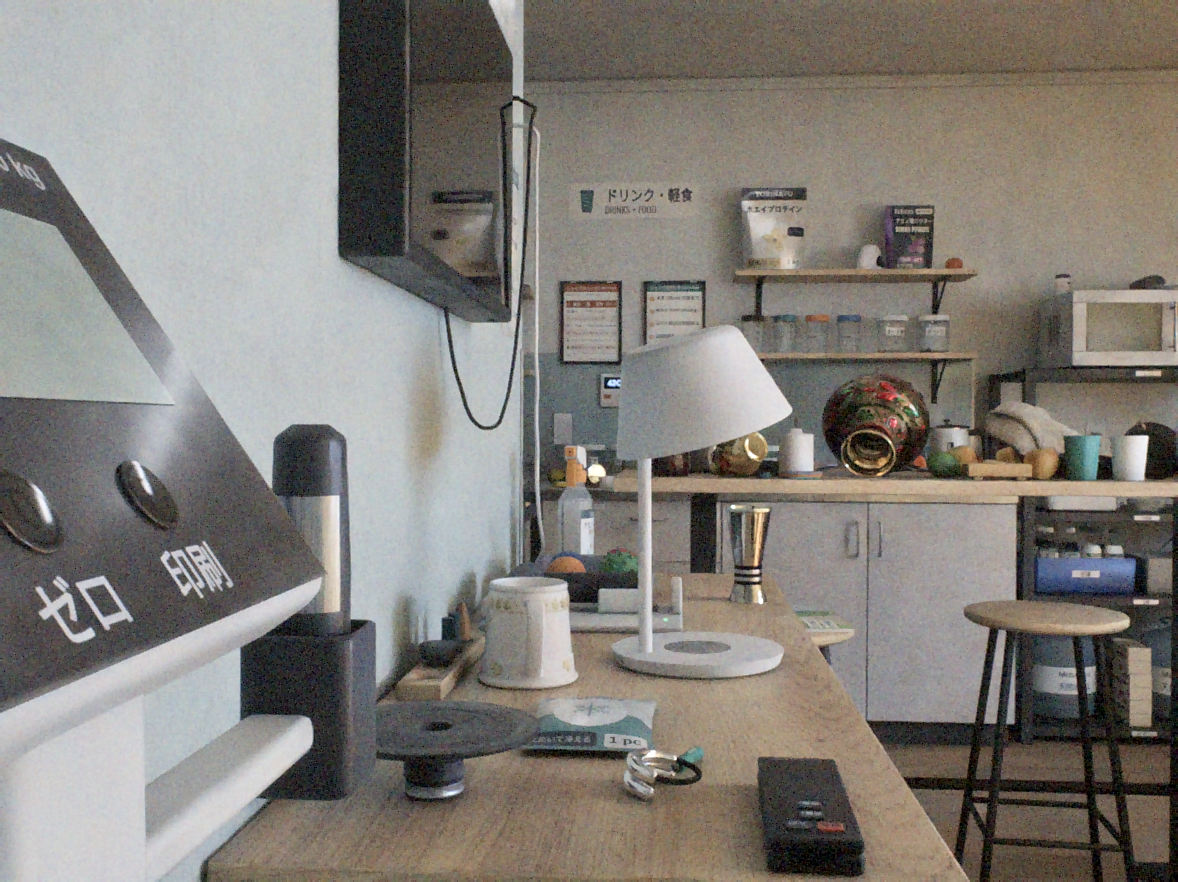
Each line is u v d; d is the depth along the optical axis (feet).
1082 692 8.146
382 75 3.144
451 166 3.735
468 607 5.210
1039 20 12.471
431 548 4.406
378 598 3.617
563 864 2.252
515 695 3.664
